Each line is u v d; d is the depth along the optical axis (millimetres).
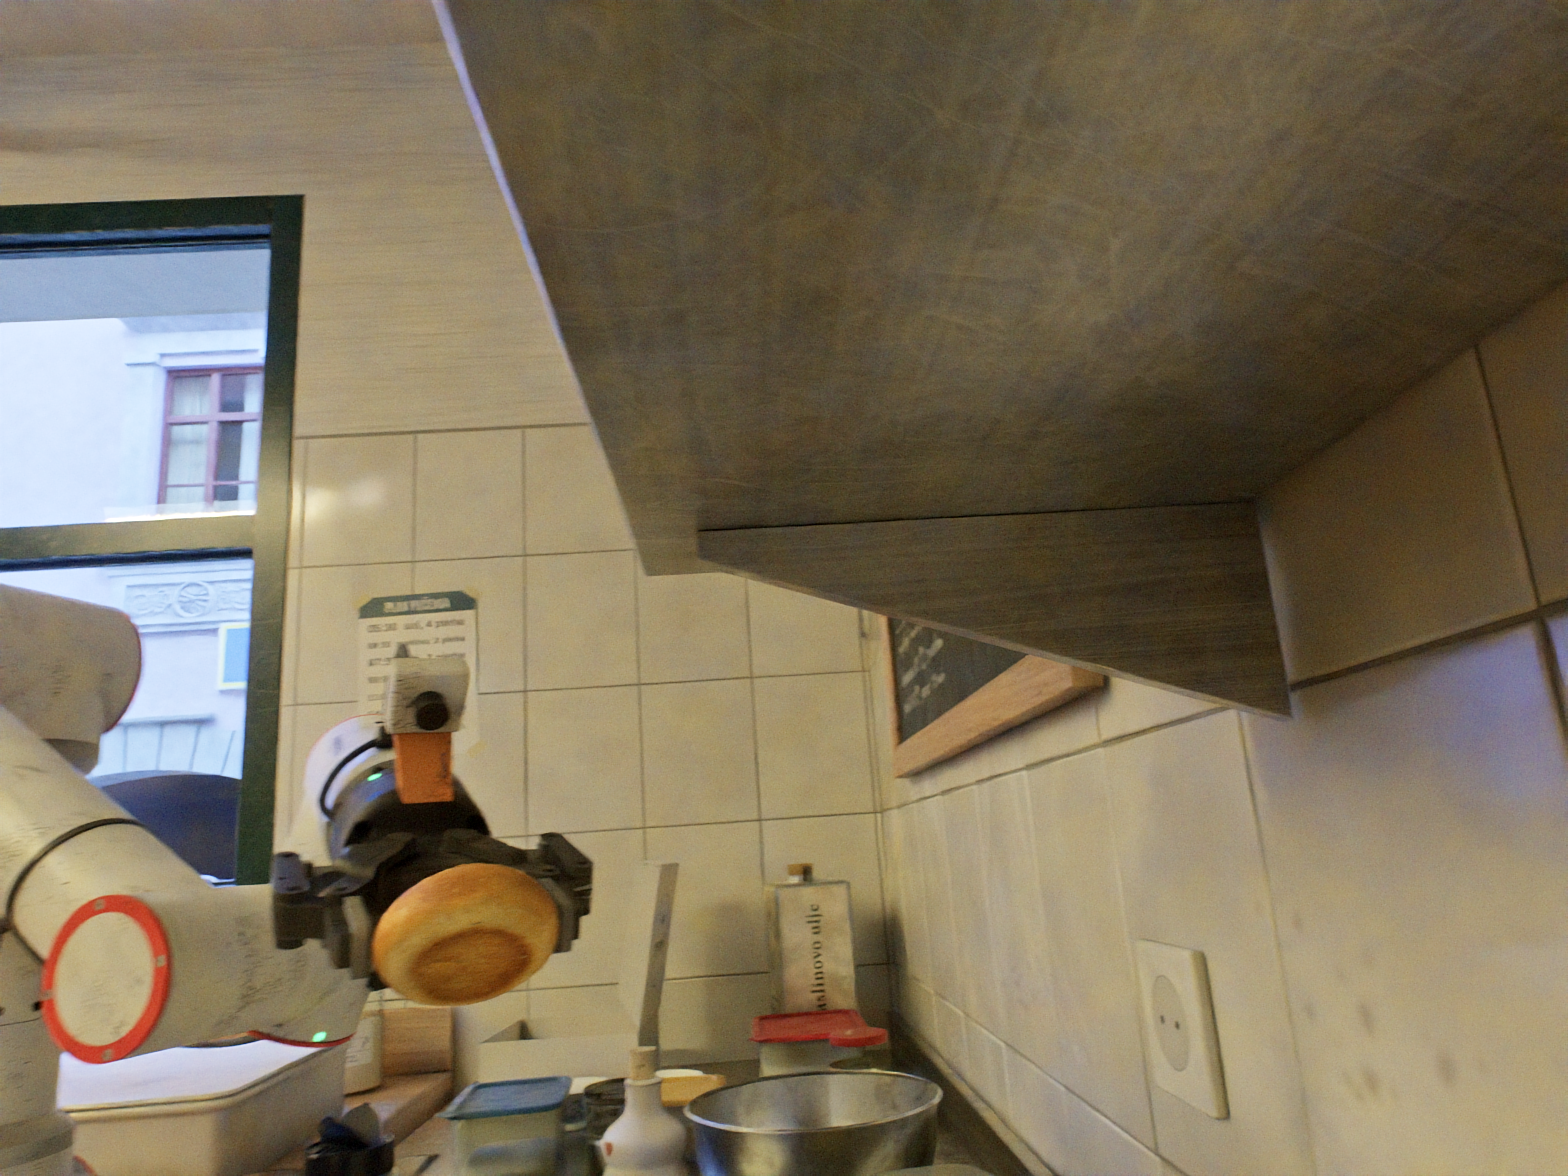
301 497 1973
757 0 177
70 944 530
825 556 462
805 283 267
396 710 524
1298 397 361
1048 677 737
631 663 1919
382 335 2058
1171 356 322
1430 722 373
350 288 2079
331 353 2045
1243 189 240
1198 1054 562
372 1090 1605
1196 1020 563
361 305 2071
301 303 2068
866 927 1821
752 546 462
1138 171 230
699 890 1827
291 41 2194
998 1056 1071
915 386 331
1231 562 467
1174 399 355
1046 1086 900
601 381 313
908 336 298
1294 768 466
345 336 2054
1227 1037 547
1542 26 195
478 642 1919
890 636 1525
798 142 213
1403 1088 400
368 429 2010
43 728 789
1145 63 198
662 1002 1781
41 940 550
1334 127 220
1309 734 452
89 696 827
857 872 1843
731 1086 1118
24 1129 734
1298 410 372
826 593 458
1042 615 458
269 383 2026
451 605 1931
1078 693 716
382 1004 1766
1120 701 673
